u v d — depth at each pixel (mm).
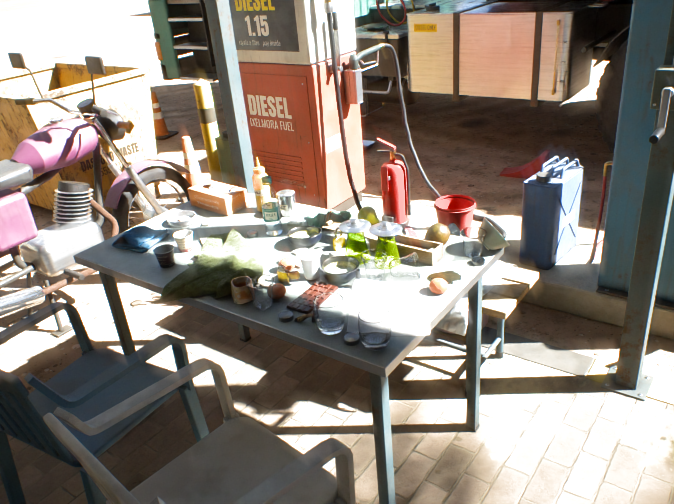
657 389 2386
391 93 5465
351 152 3715
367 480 2115
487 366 2605
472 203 3352
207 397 2583
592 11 4396
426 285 1779
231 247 2084
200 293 1827
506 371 2564
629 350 2330
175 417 2489
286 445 1702
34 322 2003
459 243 1998
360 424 2361
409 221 3619
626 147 2468
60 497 2167
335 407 2459
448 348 2740
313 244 2052
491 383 2506
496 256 1924
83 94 4083
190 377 1680
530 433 2244
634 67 2330
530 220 2920
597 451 2142
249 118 3688
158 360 2850
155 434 2410
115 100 4284
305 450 2265
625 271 2687
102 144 4273
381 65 5146
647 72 2312
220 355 2843
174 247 2160
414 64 4907
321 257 1995
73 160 3032
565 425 2264
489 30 4442
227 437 1750
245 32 3415
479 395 2227
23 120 3930
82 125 3065
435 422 2336
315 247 2064
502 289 2298
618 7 4534
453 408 2395
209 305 1793
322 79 3345
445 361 2660
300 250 2034
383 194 3467
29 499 2171
